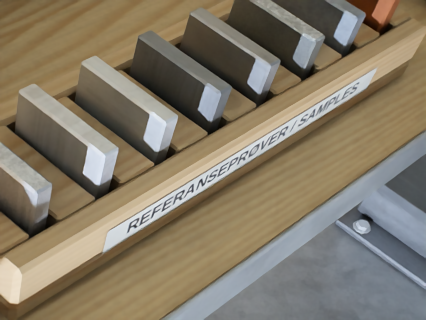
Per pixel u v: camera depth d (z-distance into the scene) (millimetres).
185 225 385
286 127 405
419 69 492
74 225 329
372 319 935
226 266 374
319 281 955
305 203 407
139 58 384
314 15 432
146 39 377
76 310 346
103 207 337
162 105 351
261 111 391
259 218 396
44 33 452
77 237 327
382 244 998
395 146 445
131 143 366
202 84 367
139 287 359
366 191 436
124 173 351
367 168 431
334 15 424
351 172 427
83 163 338
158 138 352
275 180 414
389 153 441
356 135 445
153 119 348
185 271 369
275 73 390
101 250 349
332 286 954
